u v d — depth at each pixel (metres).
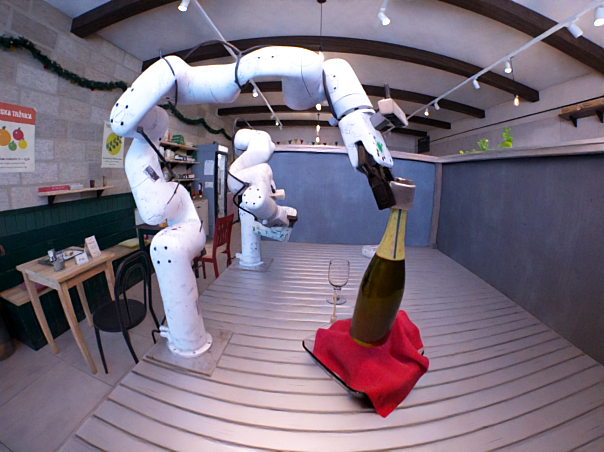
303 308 0.810
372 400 0.363
